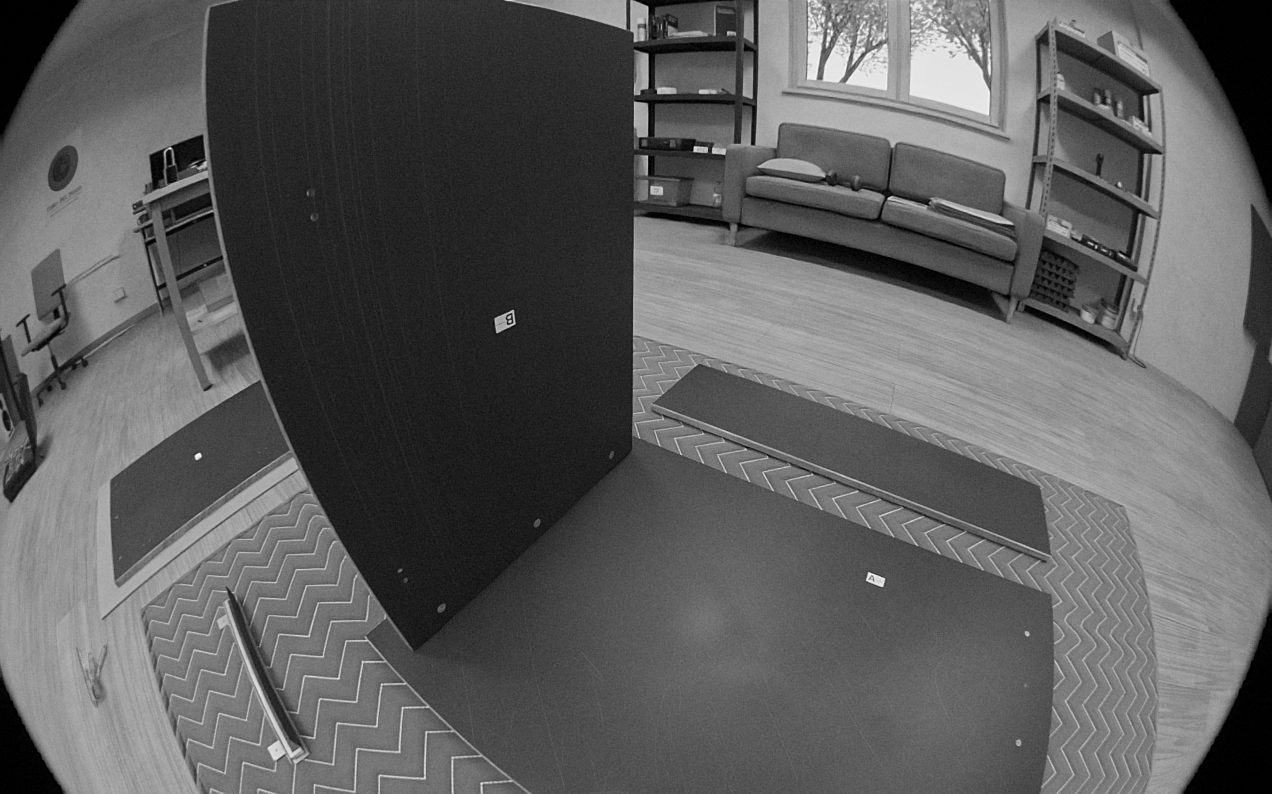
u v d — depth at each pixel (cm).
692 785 37.7
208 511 68.8
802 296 174.7
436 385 44.1
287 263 26.9
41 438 82.2
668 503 76.0
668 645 53.7
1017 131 162.6
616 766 40.0
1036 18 107.8
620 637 54.9
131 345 171.5
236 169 20.4
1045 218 160.5
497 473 56.5
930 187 198.0
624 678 49.8
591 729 43.9
